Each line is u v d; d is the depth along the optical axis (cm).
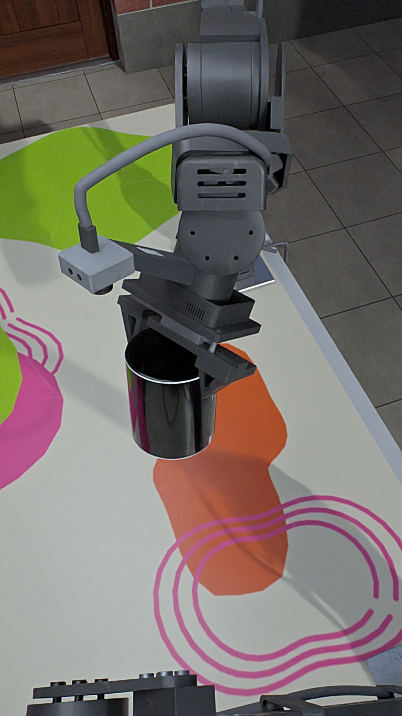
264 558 73.6
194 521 76.7
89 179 30.5
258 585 71.7
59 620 70.1
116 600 71.2
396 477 79.3
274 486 79.2
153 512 77.6
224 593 71.2
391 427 168.6
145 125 130.6
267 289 100.3
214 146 33.6
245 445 82.9
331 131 255.1
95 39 288.0
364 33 305.3
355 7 300.0
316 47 298.4
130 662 67.1
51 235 110.2
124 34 272.0
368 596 70.5
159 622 69.6
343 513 76.6
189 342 40.7
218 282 40.8
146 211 113.4
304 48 298.2
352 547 74.0
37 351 94.1
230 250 34.1
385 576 71.8
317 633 68.3
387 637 67.8
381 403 173.5
